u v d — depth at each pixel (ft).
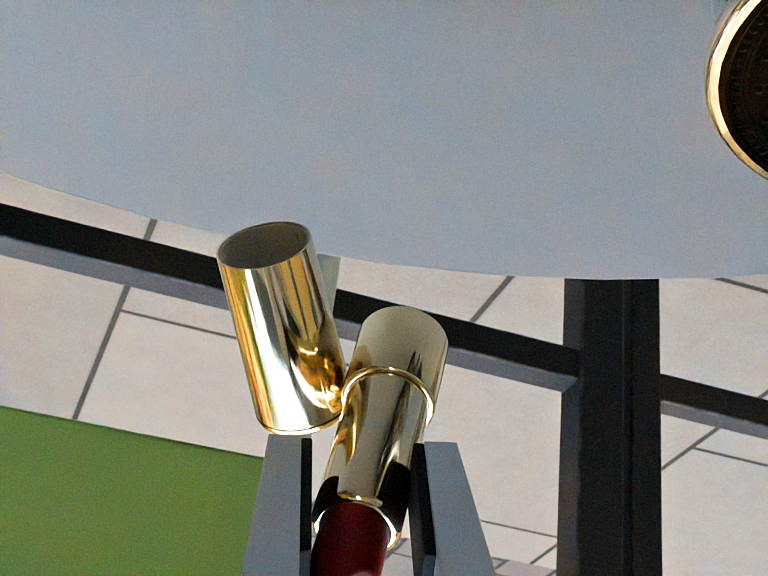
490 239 1.376
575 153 1.248
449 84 1.183
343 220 1.370
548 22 1.108
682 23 1.096
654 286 4.150
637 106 1.186
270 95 1.216
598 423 3.840
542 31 1.118
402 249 1.405
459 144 1.252
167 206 1.376
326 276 3.065
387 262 1.429
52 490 2.802
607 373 3.926
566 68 1.153
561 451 3.891
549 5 1.092
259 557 0.745
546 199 1.311
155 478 2.859
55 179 1.353
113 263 3.598
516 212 1.334
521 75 1.165
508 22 1.112
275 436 0.851
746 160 0.931
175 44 1.169
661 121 1.200
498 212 1.336
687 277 1.405
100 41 1.174
